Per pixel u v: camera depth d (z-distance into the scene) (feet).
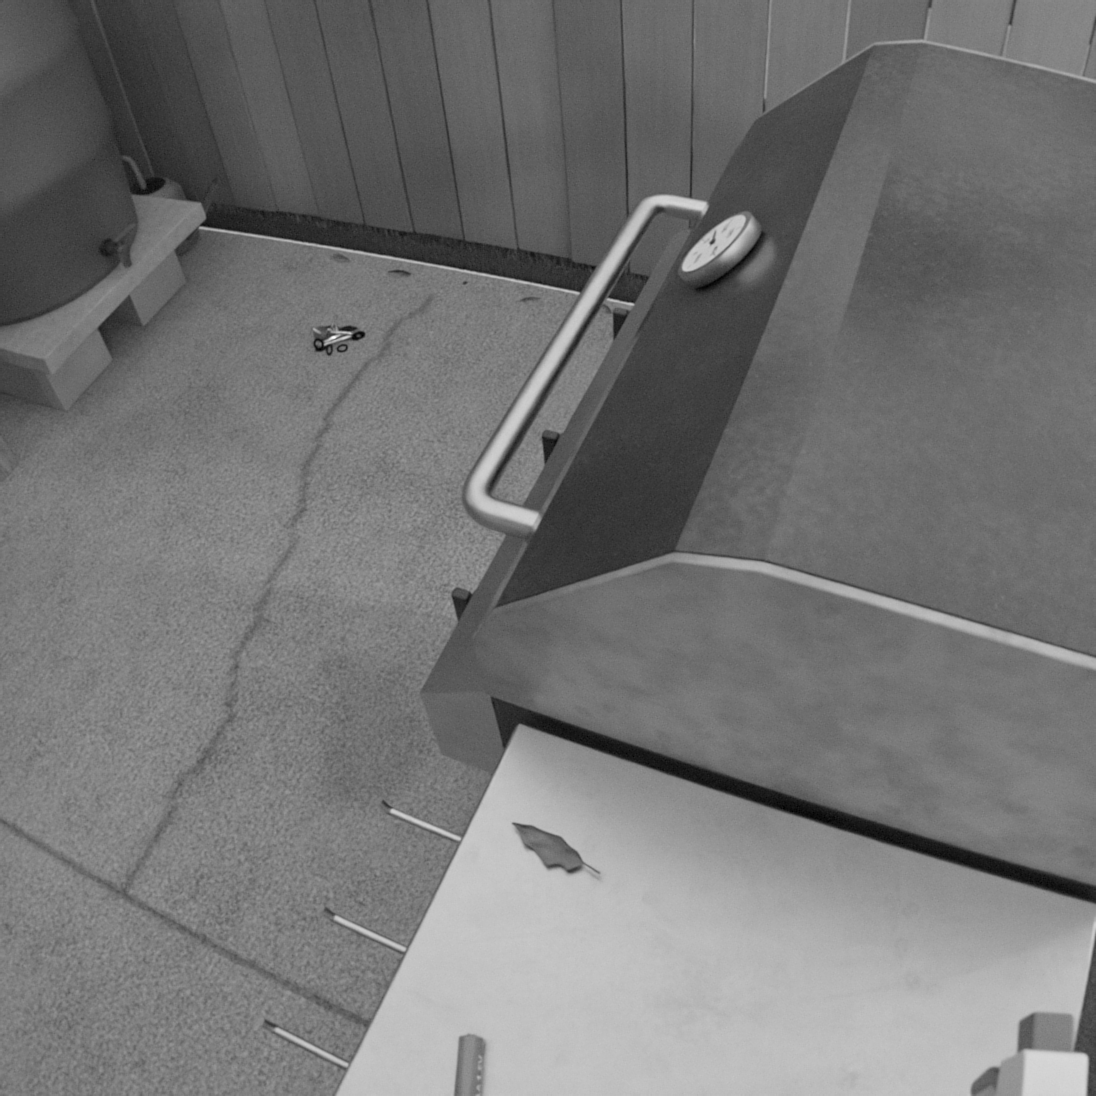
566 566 1.756
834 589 1.393
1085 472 1.488
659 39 5.815
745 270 2.088
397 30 6.507
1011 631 1.324
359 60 6.818
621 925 1.833
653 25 5.752
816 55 5.477
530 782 2.037
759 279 1.992
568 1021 1.724
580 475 1.996
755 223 2.145
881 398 1.620
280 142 7.789
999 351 1.675
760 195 2.367
